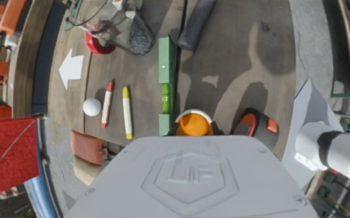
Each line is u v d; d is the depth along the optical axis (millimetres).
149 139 87
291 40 179
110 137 272
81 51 290
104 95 272
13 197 1810
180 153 65
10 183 303
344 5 419
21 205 1995
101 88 274
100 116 277
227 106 215
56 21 364
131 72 254
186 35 201
